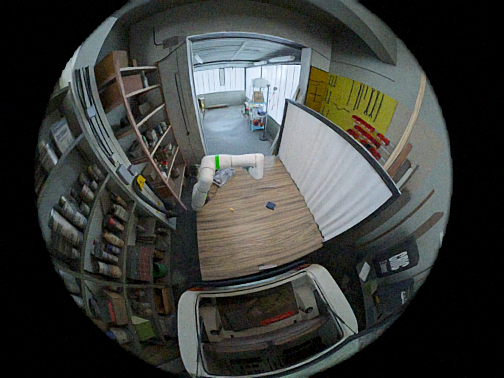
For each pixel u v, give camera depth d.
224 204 1.338
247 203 1.349
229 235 1.098
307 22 0.622
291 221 1.184
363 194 0.558
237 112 6.035
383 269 0.405
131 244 0.947
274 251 0.980
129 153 1.235
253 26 0.826
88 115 0.281
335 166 0.827
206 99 6.441
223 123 4.963
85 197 0.347
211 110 6.516
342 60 0.965
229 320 0.686
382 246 0.833
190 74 1.365
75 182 0.303
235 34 0.987
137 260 0.736
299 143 1.297
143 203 1.178
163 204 1.703
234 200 1.375
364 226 1.204
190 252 1.658
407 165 0.500
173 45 0.832
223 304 0.871
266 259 0.931
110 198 0.741
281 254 0.954
